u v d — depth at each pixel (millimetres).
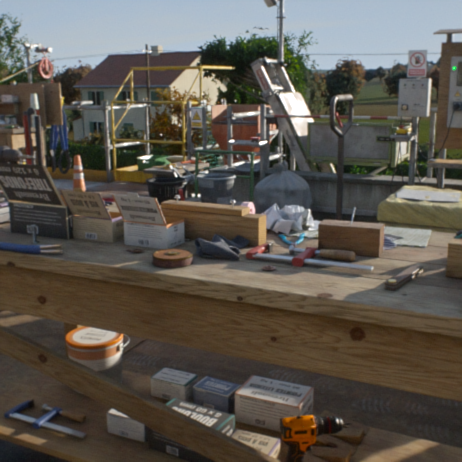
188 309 1526
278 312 1419
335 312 1318
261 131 5512
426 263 1565
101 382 1638
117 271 1552
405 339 1300
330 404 2592
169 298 1544
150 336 1594
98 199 1734
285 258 1568
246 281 1434
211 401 2121
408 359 1306
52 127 6809
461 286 1388
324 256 1609
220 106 7796
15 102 6611
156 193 4517
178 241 1758
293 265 1553
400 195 3147
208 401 2128
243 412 2041
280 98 5869
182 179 4687
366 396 2656
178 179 4719
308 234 1854
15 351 1758
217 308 1488
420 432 2381
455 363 1264
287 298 1361
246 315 1457
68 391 2270
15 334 1757
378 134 5512
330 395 2667
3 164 1784
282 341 1429
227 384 2162
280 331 1426
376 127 5508
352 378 1371
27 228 1888
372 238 1615
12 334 1754
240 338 1477
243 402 2033
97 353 2204
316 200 5525
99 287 1636
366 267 1485
